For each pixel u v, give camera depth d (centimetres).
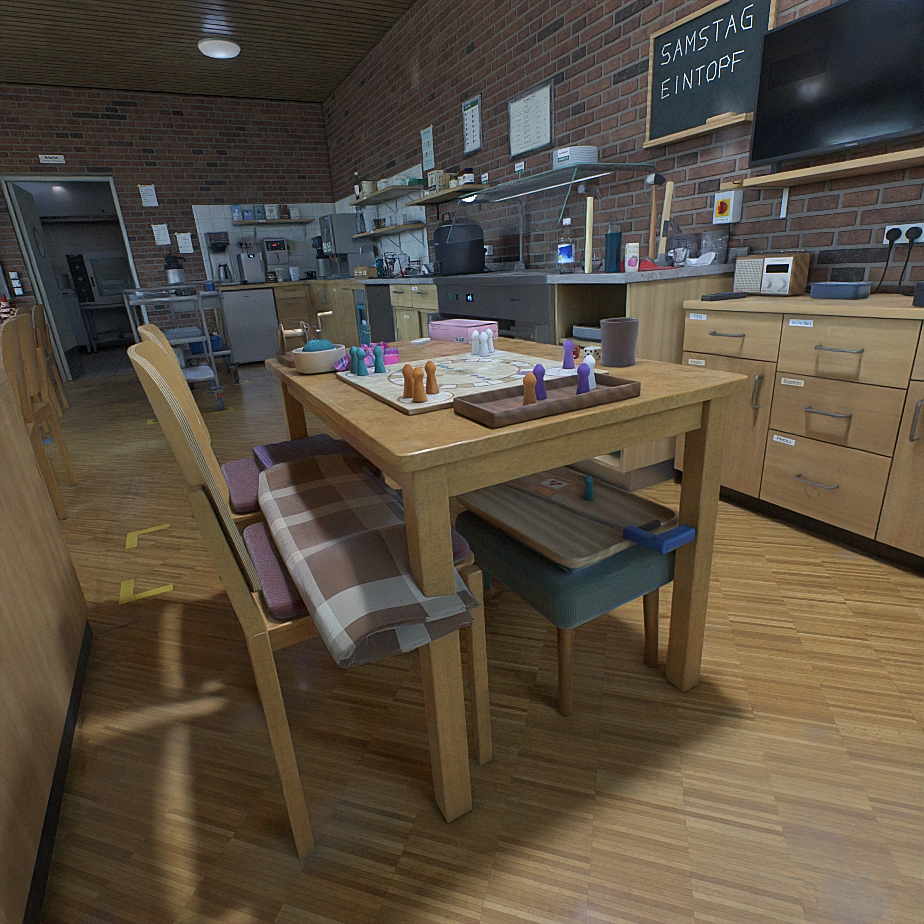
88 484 287.2
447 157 424.2
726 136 224.6
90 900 91.8
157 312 633.0
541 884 89.5
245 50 487.0
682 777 105.9
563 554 110.3
